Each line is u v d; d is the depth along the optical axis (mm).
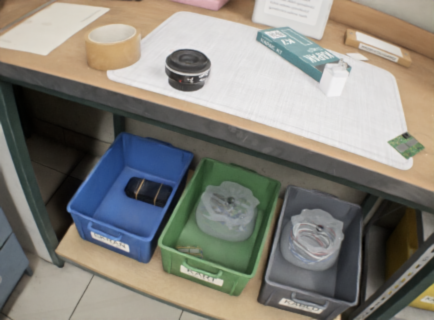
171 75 508
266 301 1013
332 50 733
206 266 972
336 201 1187
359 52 757
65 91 543
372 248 1256
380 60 750
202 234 1207
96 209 1205
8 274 928
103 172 1194
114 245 1069
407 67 754
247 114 508
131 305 1115
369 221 1340
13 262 947
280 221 1089
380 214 1300
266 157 557
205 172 1278
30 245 1120
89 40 524
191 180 1159
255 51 656
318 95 577
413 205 528
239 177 1245
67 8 726
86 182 1087
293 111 531
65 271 1155
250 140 500
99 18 697
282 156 501
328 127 516
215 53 627
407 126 567
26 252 1173
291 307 1011
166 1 805
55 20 675
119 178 1328
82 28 655
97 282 1153
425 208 524
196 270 944
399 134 537
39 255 1151
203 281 1048
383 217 1322
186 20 721
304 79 608
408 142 522
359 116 553
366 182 485
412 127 568
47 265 1156
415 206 528
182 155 1258
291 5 724
